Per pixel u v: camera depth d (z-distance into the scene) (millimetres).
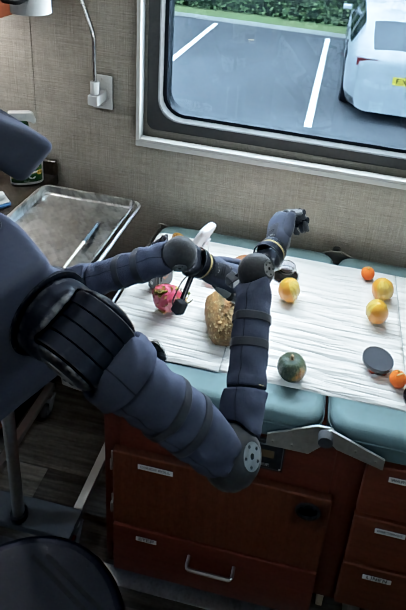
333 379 1300
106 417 1354
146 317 1424
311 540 1363
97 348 689
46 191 1711
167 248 1089
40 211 1617
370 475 1248
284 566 1419
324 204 1790
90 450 1876
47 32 1731
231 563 1450
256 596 1484
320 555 1381
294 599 1461
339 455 1269
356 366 1342
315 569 1401
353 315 1508
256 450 836
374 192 1745
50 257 1427
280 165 1716
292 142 1719
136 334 778
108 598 1286
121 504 1436
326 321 1478
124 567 1537
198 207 1875
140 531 1465
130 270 1094
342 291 1599
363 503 1284
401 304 1571
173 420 749
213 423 791
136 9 1655
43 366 792
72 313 707
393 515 1282
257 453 835
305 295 1566
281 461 1302
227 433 806
